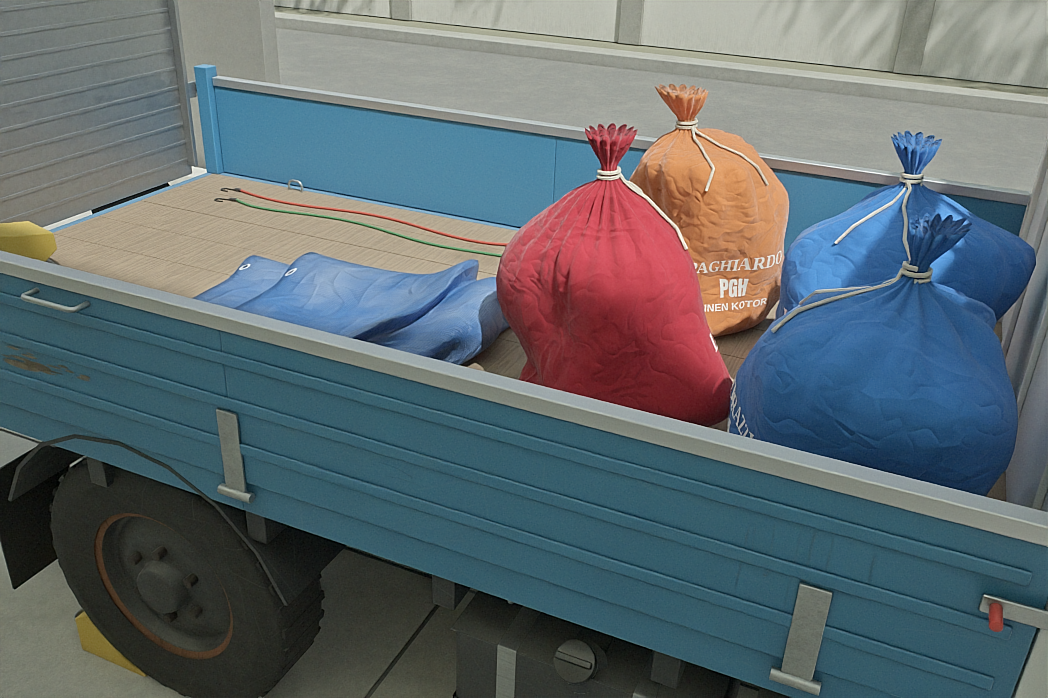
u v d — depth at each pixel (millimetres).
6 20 2517
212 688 2064
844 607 1271
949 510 1147
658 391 1753
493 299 2165
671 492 1312
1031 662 1188
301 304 2340
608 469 1334
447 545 1537
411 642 2342
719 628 1374
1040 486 1383
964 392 1284
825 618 1283
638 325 1736
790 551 1270
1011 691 1218
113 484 1908
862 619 1267
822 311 1444
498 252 2746
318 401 1525
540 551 1458
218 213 2960
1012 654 1196
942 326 1367
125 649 2148
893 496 1170
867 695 1324
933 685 1263
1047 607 1155
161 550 1976
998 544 1144
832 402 1322
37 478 2083
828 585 1261
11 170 2628
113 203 3003
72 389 1783
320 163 3148
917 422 1274
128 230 2799
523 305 1888
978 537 1151
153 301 1583
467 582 1565
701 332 1788
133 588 2134
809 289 1871
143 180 3081
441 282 2234
